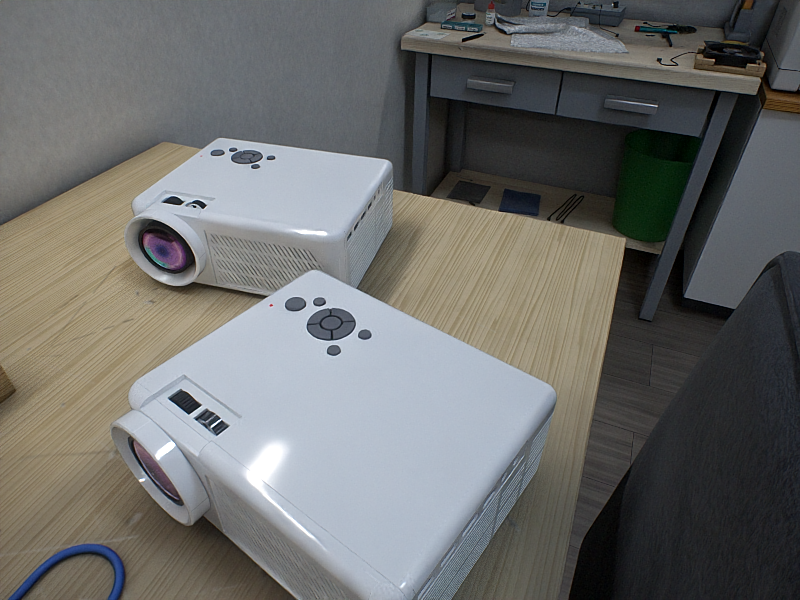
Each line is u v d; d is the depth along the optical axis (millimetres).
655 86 1425
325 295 423
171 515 363
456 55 1539
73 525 368
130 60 787
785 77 1399
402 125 1804
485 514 312
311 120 1278
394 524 278
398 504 287
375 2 1421
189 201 543
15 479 394
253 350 375
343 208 529
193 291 569
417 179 1857
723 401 335
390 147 1757
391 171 616
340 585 265
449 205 720
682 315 1852
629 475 488
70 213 688
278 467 303
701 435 346
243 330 390
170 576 343
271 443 315
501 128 2183
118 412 443
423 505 286
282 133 1182
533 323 538
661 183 1722
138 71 804
